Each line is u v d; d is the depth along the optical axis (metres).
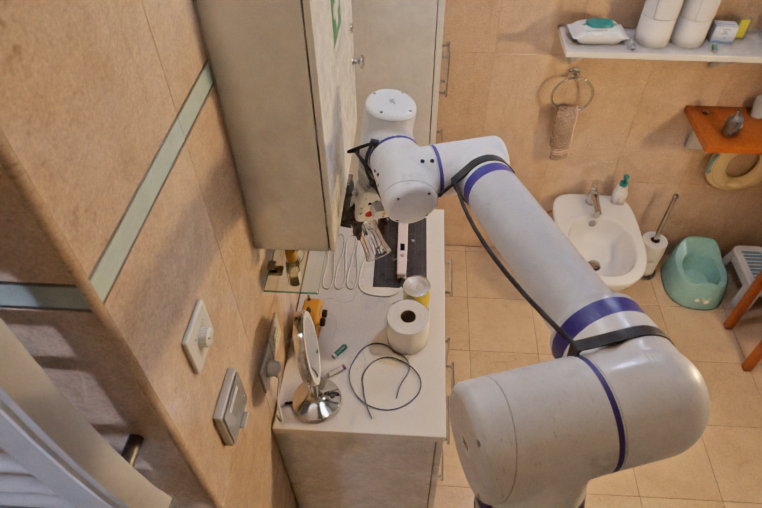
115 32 0.617
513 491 0.589
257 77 0.902
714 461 2.193
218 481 1.023
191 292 0.861
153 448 0.859
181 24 0.785
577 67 2.206
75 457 0.617
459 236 2.911
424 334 1.510
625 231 2.489
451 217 2.818
